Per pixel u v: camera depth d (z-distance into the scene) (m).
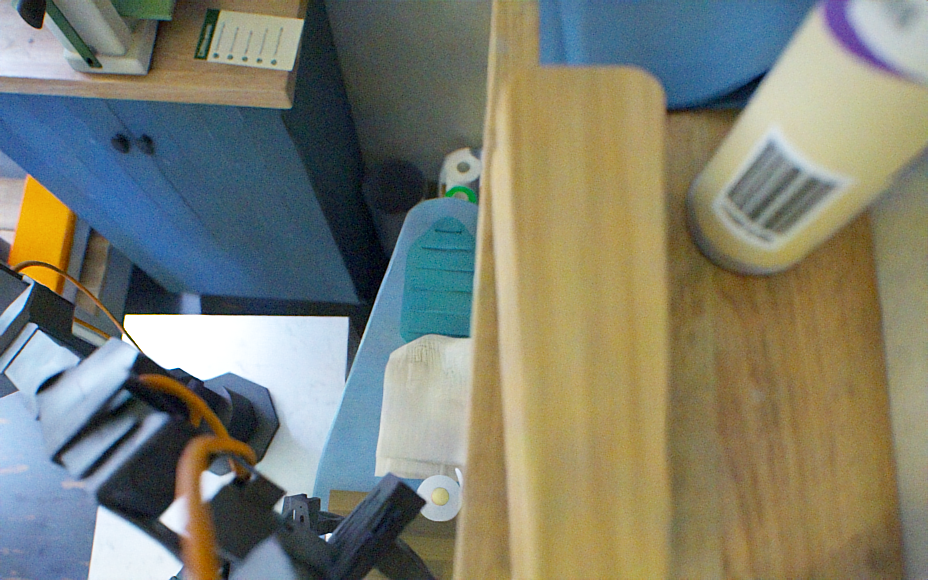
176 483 0.191
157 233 1.186
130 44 0.704
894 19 0.100
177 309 1.580
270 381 0.758
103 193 1.049
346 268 1.292
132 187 1.023
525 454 0.131
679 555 0.161
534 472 0.129
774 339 0.174
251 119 0.827
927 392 0.158
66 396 0.205
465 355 0.570
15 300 0.299
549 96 0.150
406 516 0.223
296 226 1.119
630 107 0.150
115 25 0.669
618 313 0.137
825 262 0.180
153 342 0.770
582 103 0.150
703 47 0.188
